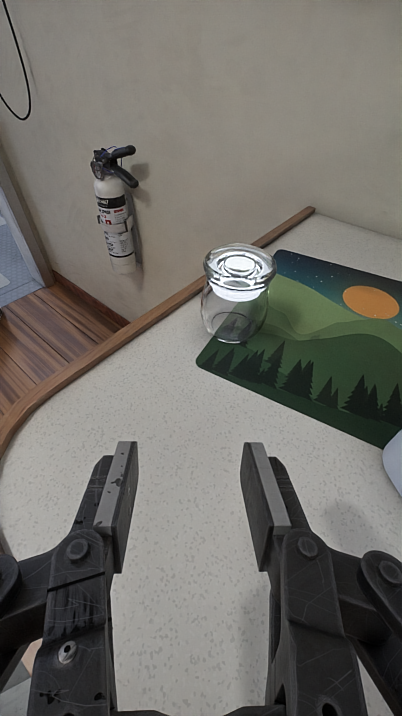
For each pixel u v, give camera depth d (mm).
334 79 409
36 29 710
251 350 299
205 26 474
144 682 149
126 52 590
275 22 415
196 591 173
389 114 393
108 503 86
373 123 408
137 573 178
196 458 226
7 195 1237
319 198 508
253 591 173
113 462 101
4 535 190
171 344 305
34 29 714
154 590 173
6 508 201
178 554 185
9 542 188
